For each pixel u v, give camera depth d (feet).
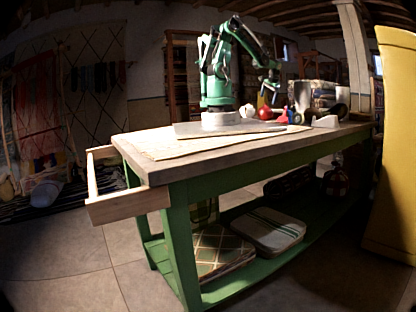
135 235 4.467
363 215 4.301
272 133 2.125
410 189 2.247
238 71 14.108
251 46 2.541
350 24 5.683
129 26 9.568
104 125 10.218
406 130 2.209
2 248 2.774
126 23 9.410
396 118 2.342
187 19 11.247
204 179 1.618
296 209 3.925
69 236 4.169
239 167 1.777
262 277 2.388
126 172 2.852
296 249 2.802
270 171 1.997
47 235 4.030
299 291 2.652
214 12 12.028
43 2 4.373
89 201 1.102
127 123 10.888
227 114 2.431
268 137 1.978
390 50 2.022
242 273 2.484
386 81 2.325
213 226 3.192
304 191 4.646
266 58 2.628
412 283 1.570
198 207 3.284
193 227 3.302
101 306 2.381
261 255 2.743
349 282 2.497
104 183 7.643
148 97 11.330
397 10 4.737
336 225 4.186
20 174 7.737
